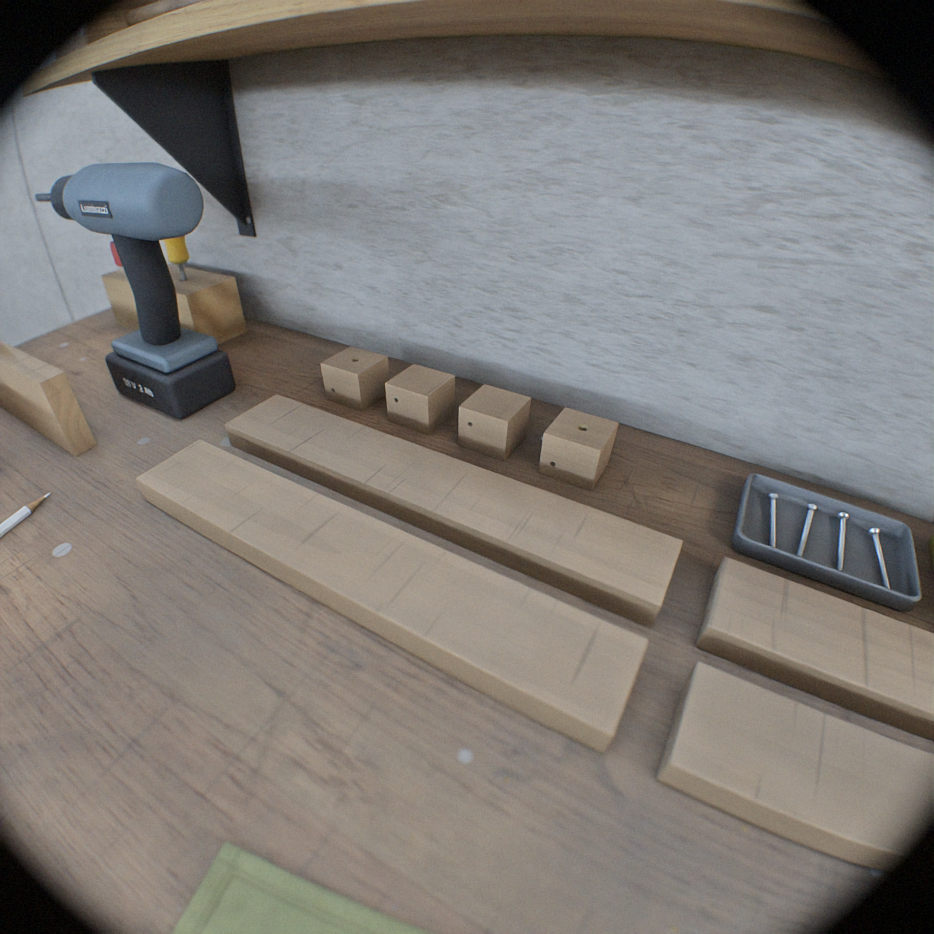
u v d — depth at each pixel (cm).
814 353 35.7
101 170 36.0
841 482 39.6
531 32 31.7
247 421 42.6
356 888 19.2
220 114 49.2
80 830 19.9
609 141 35.1
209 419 46.8
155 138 44.6
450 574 29.9
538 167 38.6
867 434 36.5
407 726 24.9
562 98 34.9
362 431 41.6
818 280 33.0
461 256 46.4
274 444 40.0
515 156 39.0
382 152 44.4
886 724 24.3
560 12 23.2
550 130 36.6
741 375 39.5
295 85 44.6
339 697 26.1
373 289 53.6
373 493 36.5
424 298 51.0
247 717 25.0
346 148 45.9
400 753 23.9
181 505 34.2
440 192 43.9
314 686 26.5
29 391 40.0
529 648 26.1
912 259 29.1
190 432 45.1
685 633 29.4
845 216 30.1
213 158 50.7
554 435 38.4
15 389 42.2
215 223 60.2
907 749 21.0
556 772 23.2
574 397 48.4
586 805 22.0
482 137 39.4
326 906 18.5
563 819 21.5
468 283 47.5
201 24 27.0
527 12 23.8
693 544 35.1
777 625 27.1
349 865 19.9
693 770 21.1
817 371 36.2
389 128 42.8
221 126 49.9
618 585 29.4
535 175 39.1
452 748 24.1
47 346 60.6
